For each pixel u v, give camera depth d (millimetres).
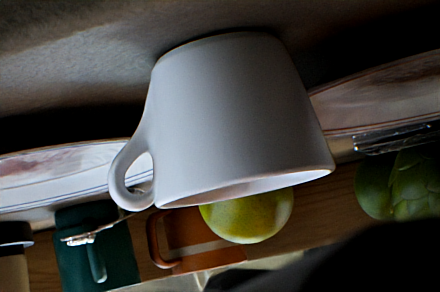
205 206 493
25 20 193
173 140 221
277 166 209
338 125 389
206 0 187
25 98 250
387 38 261
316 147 218
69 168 403
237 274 93
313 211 784
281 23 220
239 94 212
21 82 229
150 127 232
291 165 210
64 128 313
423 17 239
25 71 218
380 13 226
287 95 216
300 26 227
